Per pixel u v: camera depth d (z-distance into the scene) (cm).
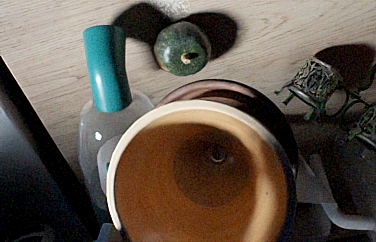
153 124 20.7
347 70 58.5
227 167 28.2
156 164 23.9
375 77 59.5
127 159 21.3
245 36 54.4
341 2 52.3
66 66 55.6
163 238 22.5
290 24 53.7
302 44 55.6
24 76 56.1
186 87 27.0
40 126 129.8
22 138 60.0
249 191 24.1
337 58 57.2
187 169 26.9
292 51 56.1
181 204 24.9
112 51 47.2
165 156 24.5
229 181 26.8
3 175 64.2
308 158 68.4
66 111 60.0
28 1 50.0
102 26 47.3
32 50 53.9
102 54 46.8
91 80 48.1
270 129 26.4
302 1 51.9
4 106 56.9
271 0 51.6
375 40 55.8
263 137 19.3
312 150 67.4
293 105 61.7
